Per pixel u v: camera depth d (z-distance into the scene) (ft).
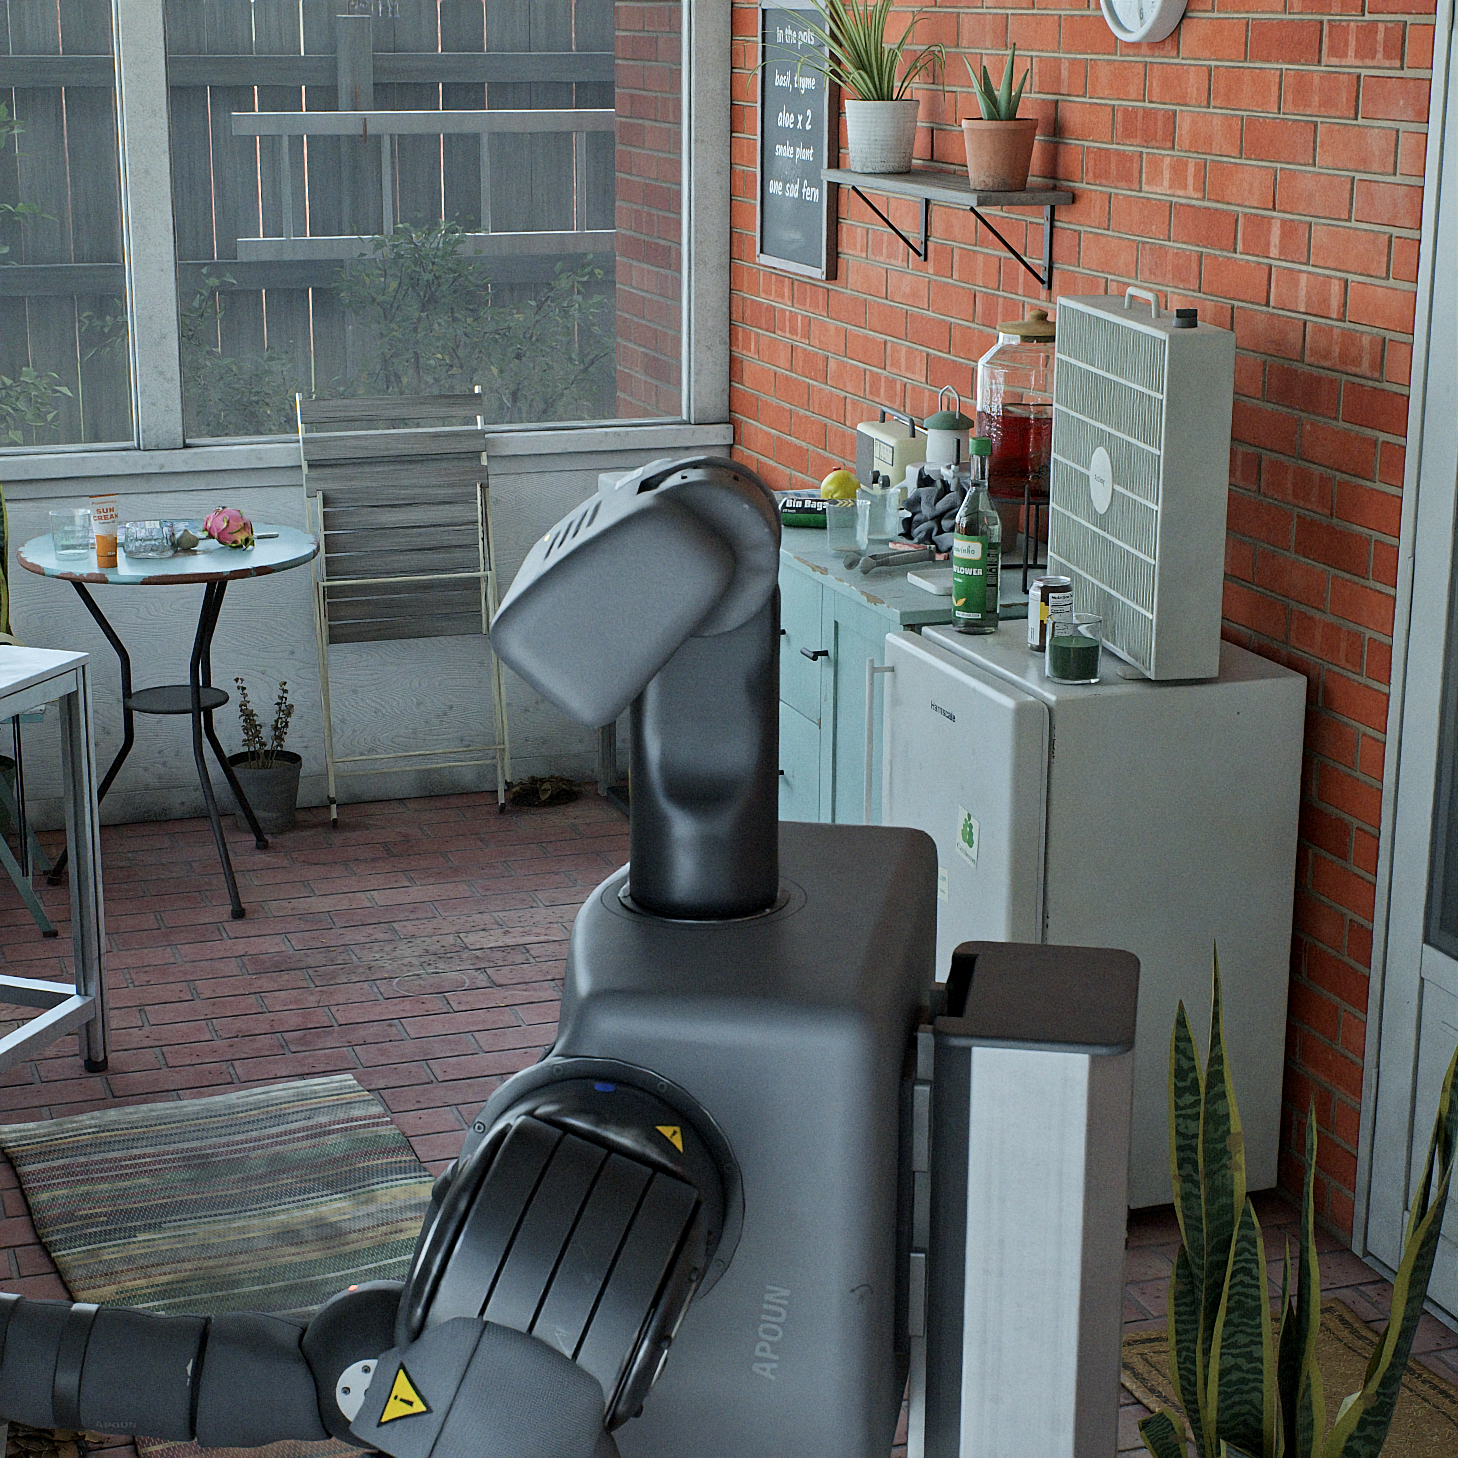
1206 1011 13.559
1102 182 15.088
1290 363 13.422
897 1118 4.182
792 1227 3.937
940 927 13.823
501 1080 15.626
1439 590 12.383
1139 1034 13.464
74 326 27.082
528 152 28.132
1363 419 12.833
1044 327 14.556
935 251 17.267
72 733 15.210
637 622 3.949
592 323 20.745
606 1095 3.858
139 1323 5.226
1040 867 13.098
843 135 18.534
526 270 28.283
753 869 4.238
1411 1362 12.384
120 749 18.759
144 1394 5.162
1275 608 13.718
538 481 20.772
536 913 18.436
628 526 3.944
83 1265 13.265
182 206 27.143
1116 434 13.338
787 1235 3.942
